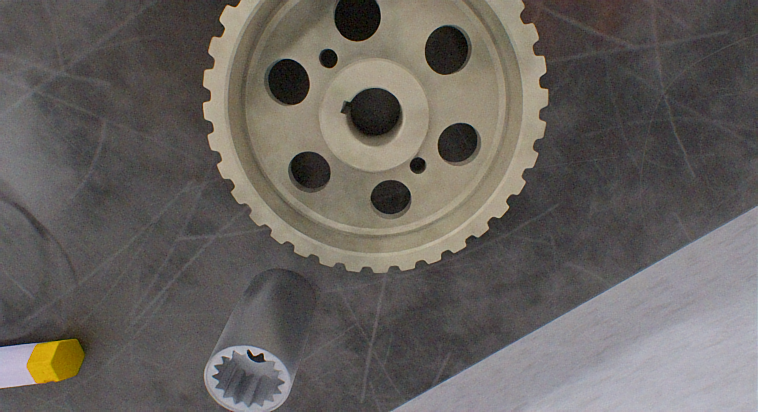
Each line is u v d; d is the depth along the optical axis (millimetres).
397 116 144
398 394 186
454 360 180
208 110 116
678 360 187
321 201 141
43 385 186
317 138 134
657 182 152
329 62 138
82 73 140
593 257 162
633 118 144
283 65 139
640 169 150
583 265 164
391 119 145
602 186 152
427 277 166
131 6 133
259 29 121
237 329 129
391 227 144
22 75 141
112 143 148
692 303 205
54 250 163
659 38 135
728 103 142
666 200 154
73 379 185
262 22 119
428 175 138
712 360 178
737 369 170
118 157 150
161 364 182
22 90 142
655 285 227
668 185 152
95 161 151
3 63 139
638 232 159
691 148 147
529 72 112
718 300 198
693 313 201
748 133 145
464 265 164
